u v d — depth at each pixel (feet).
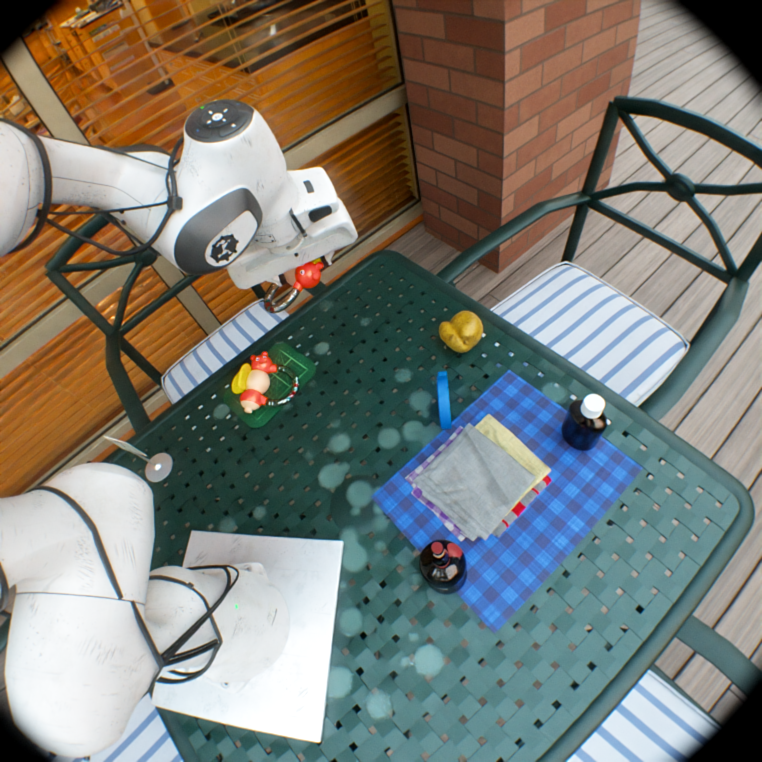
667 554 1.842
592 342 3.439
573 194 3.533
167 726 1.871
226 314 6.495
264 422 2.680
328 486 2.374
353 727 1.749
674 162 6.635
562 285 3.804
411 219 7.048
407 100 5.558
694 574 1.769
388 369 2.713
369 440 2.481
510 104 4.129
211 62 5.666
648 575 1.818
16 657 0.896
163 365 6.342
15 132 0.845
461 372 2.592
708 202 6.015
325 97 5.849
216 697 1.880
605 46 4.450
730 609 3.412
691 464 2.026
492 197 5.152
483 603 1.908
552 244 6.172
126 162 1.399
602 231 6.114
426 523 2.154
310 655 1.911
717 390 4.512
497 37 3.603
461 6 3.638
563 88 4.473
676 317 5.112
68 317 4.496
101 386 5.869
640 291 5.428
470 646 1.836
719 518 1.861
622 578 1.838
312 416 2.648
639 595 1.785
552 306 3.702
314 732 1.734
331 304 3.124
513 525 2.061
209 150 1.272
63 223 4.325
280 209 1.627
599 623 1.767
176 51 6.428
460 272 3.363
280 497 2.407
